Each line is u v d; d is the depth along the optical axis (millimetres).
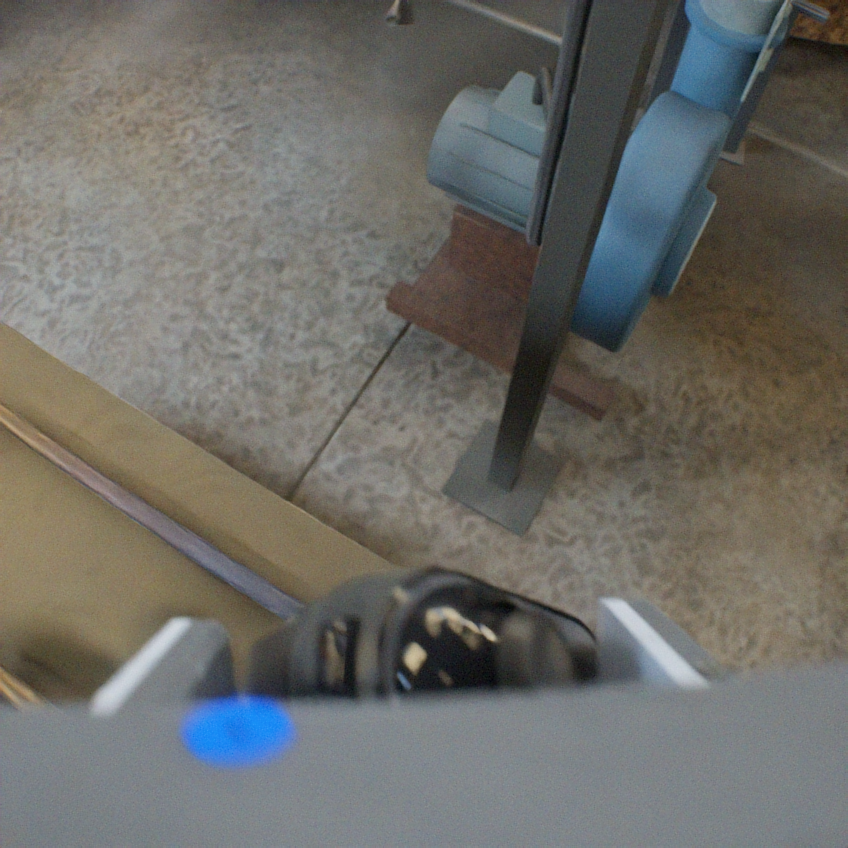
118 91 1590
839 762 50
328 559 435
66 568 429
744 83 982
